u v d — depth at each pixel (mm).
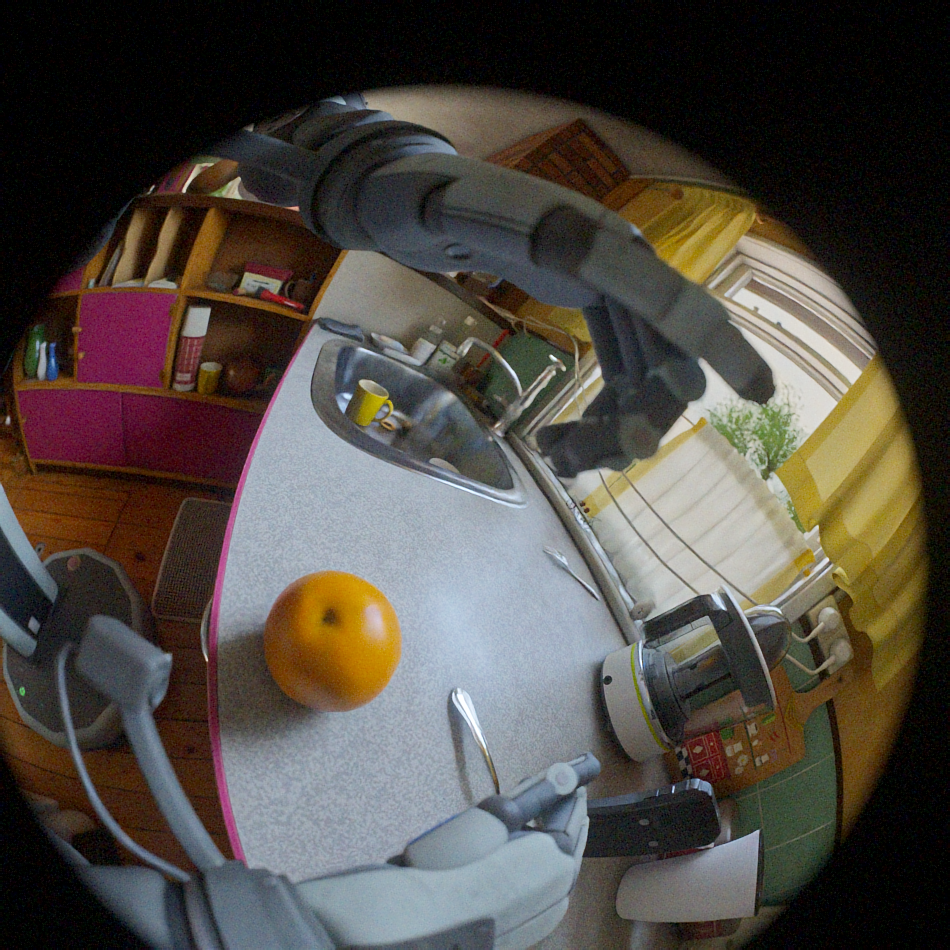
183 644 628
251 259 392
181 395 560
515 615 289
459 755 166
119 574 415
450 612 239
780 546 257
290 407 271
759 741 199
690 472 393
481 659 228
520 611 298
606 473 555
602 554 549
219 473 882
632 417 53
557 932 88
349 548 215
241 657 126
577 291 59
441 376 727
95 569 364
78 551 334
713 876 69
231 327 558
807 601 192
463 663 215
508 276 68
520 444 687
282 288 525
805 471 166
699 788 88
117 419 469
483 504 393
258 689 122
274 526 183
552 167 270
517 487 518
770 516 268
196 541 811
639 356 56
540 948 75
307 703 107
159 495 773
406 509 284
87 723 210
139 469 668
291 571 174
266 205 212
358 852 96
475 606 261
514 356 747
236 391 663
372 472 287
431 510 309
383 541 240
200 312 396
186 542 780
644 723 232
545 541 451
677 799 94
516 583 325
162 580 659
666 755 309
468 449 658
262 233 331
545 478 619
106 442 494
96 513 538
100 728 232
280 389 281
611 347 68
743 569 320
